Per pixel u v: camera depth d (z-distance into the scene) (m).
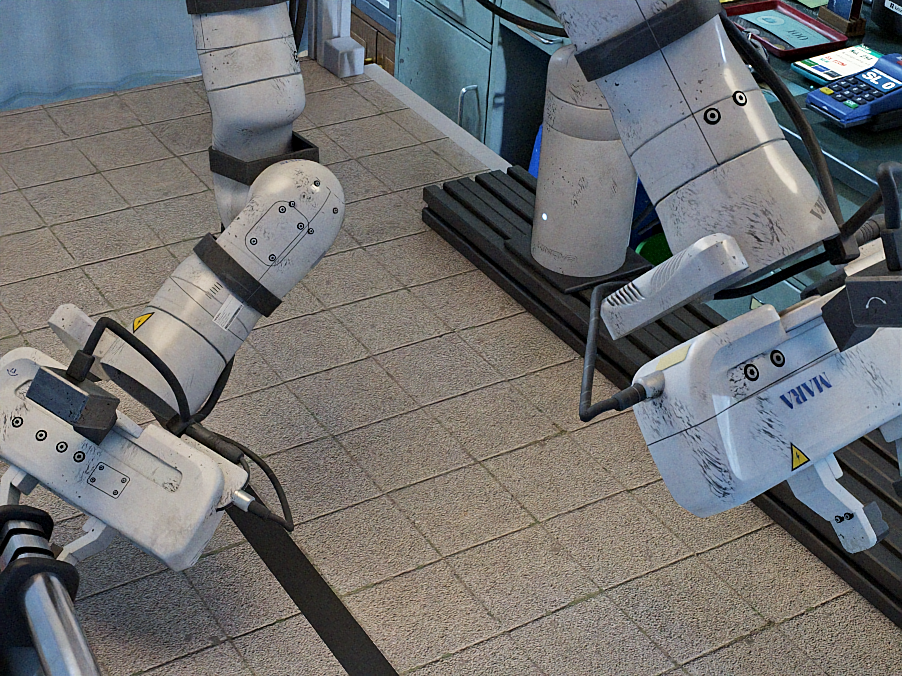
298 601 1.126
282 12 1.089
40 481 1.046
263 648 1.085
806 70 2.205
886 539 1.162
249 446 1.277
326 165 1.707
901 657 1.114
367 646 1.092
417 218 1.618
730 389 0.682
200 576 1.143
